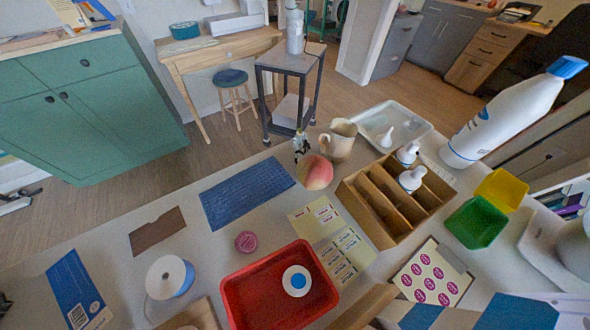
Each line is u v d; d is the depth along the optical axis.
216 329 0.236
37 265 0.296
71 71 0.734
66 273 0.288
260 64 0.887
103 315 0.254
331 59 2.527
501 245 0.314
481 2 1.699
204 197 0.384
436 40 2.105
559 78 0.244
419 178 0.310
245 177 0.415
